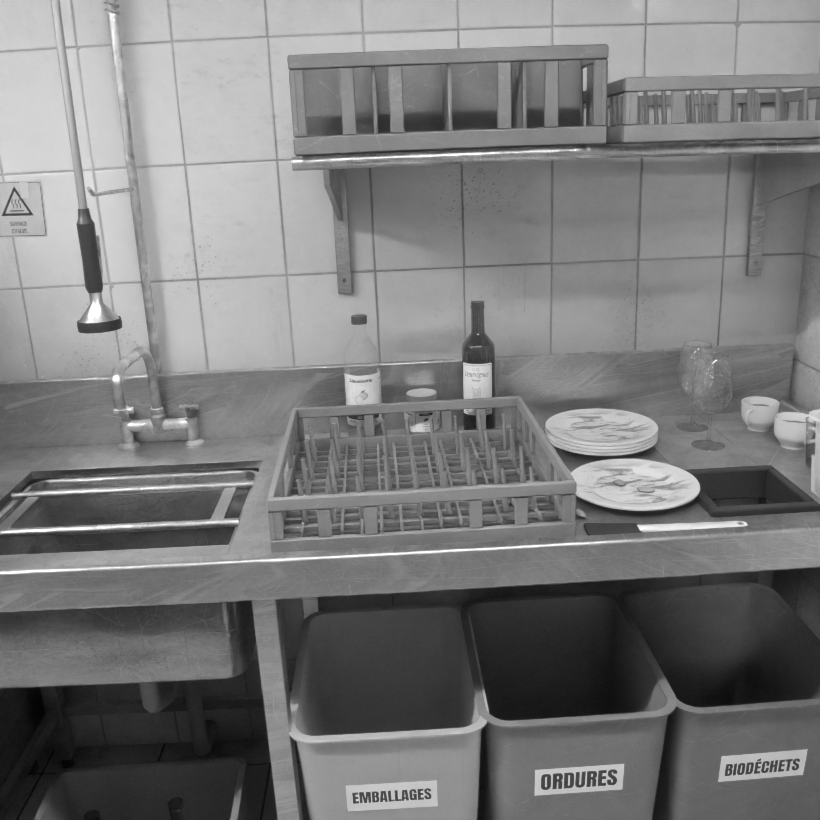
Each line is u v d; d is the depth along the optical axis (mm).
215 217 1798
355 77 1373
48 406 1868
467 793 1438
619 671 1732
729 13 1714
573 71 1387
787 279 1889
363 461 1605
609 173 1803
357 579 1270
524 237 1838
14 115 1718
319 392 1884
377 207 1806
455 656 1781
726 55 1739
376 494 1306
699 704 1861
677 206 1830
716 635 1817
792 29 1727
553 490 1320
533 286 1871
